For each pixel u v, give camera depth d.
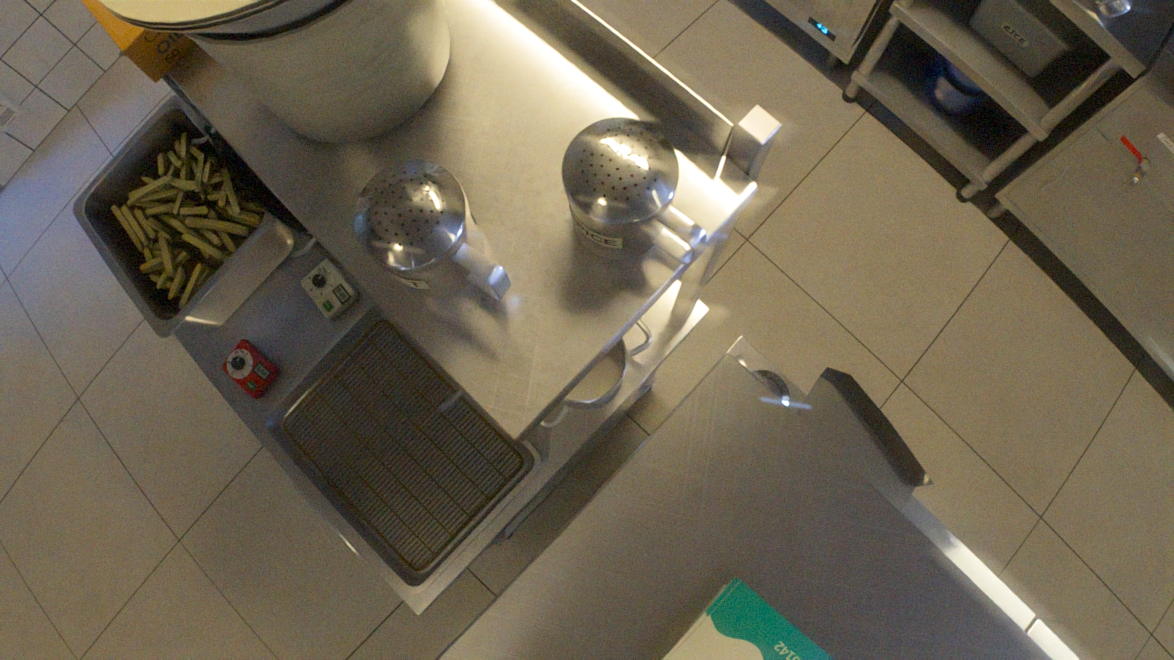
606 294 0.531
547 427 1.058
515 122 0.560
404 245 0.442
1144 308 1.718
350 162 0.555
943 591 0.437
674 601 0.439
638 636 0.435
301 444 1.054
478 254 0.471
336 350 1.060
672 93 0.530
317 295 1.076
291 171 0.555
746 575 0.442
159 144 1.049
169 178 1.005
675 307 1.050
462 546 0.987
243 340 1.065
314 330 1.092
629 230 0.472
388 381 1.072
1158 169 1.357
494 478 1.042
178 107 1.014
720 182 0.548
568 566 0.445
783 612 0.437
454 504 1.034
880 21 1.930
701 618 0.408
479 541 1.026
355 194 0.550
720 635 0.404
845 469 0.454
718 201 0.545
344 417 1.042
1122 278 1.716
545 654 0.433
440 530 1.008
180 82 0.576
